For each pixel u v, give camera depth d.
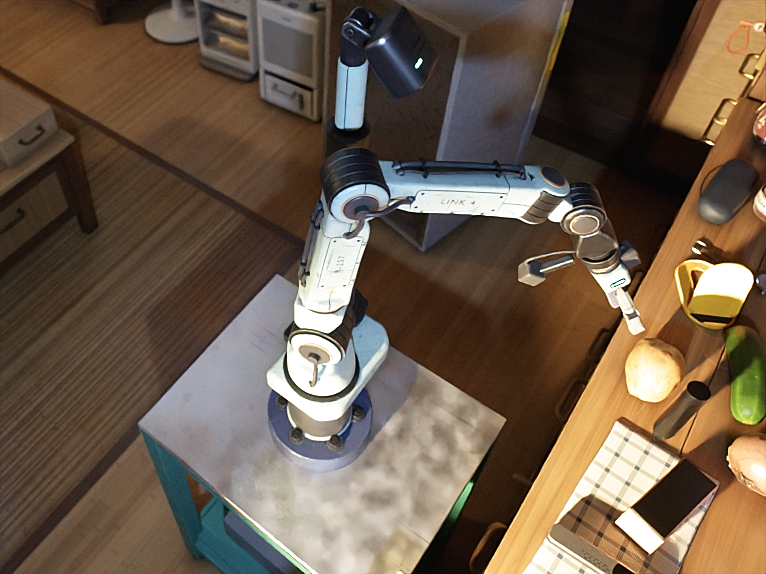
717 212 1.191
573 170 2.513
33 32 3.295
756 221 1.214
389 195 0.759
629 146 2.572
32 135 2.108
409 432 1.183
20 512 1.854
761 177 1.278
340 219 0.773
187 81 2.987
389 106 2.059
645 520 0.873
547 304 2.161
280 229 2.420
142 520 1.821
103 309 2.253
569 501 0.932
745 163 1.253
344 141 0.834
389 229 2.391
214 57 3.006
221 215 2.480
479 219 2.395
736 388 0.988
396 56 0.712
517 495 1.800
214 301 2.245
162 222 2.477
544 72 2.081
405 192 0.768
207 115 2.835
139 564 1.752
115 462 1.926
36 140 2.130
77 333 2.201
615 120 2.664
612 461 0.962
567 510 0.925
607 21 3.068
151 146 2.737
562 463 0.968
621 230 2.326
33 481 1.907
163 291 2.284
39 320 2.243
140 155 2.708
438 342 2.100
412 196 0.773
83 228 2.457
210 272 2.321
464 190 0.776
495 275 2.243
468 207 0.796
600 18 3.085
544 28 1.915
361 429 1.145
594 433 0.992
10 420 2.026
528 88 2.075
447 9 1.754
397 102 2.020
